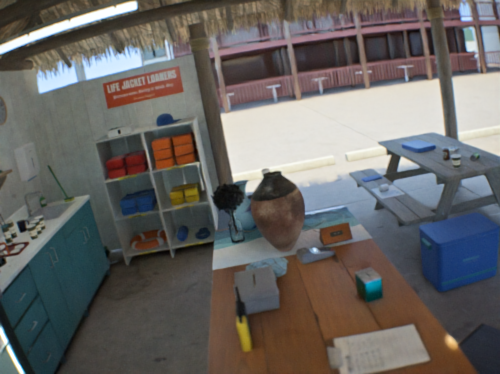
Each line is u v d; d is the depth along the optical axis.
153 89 4.892
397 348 1.333
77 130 4.946
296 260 2.131
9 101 4.007
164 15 4.600
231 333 1.616
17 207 3.917
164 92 4.911
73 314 3.432
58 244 3.461
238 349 1.509
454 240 3.083
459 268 3.153
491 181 3.694
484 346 1.829
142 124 4.993
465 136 7.624
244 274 1.894
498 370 1.631
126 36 5.252
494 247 3.135
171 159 4.610
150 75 4.850
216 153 5.014
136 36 5.298
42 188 4.587
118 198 4.999
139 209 4.750
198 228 5.291
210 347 1.546
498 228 3.096
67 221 3.756
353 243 2.193
